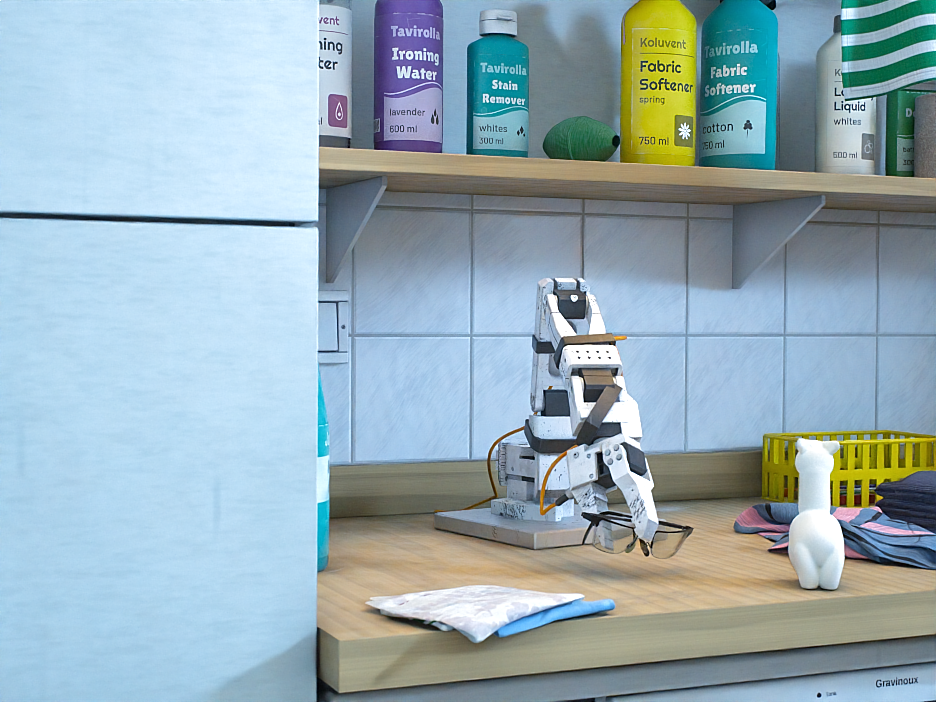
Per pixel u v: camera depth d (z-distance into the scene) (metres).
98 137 1.047
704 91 1.785
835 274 2.002
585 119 1.661
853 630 1.266
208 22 1.075
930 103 1.830
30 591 1.038
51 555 1.043
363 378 1.741
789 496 1.870
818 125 1.860
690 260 1.912
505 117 1.651
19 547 1.034
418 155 1.518
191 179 1.074
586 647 1.165
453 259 1.782
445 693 1.176
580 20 1.843
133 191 1.058
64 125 1.038
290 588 1.112
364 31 1.733
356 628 1.124
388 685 1.101
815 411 1.995
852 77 1.437
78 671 1.052
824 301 1.996
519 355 1.820
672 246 1.901
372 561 1.425
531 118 1.821
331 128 1.563
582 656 1.164
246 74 1.087
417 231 1.762
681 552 1.492
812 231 1.985
